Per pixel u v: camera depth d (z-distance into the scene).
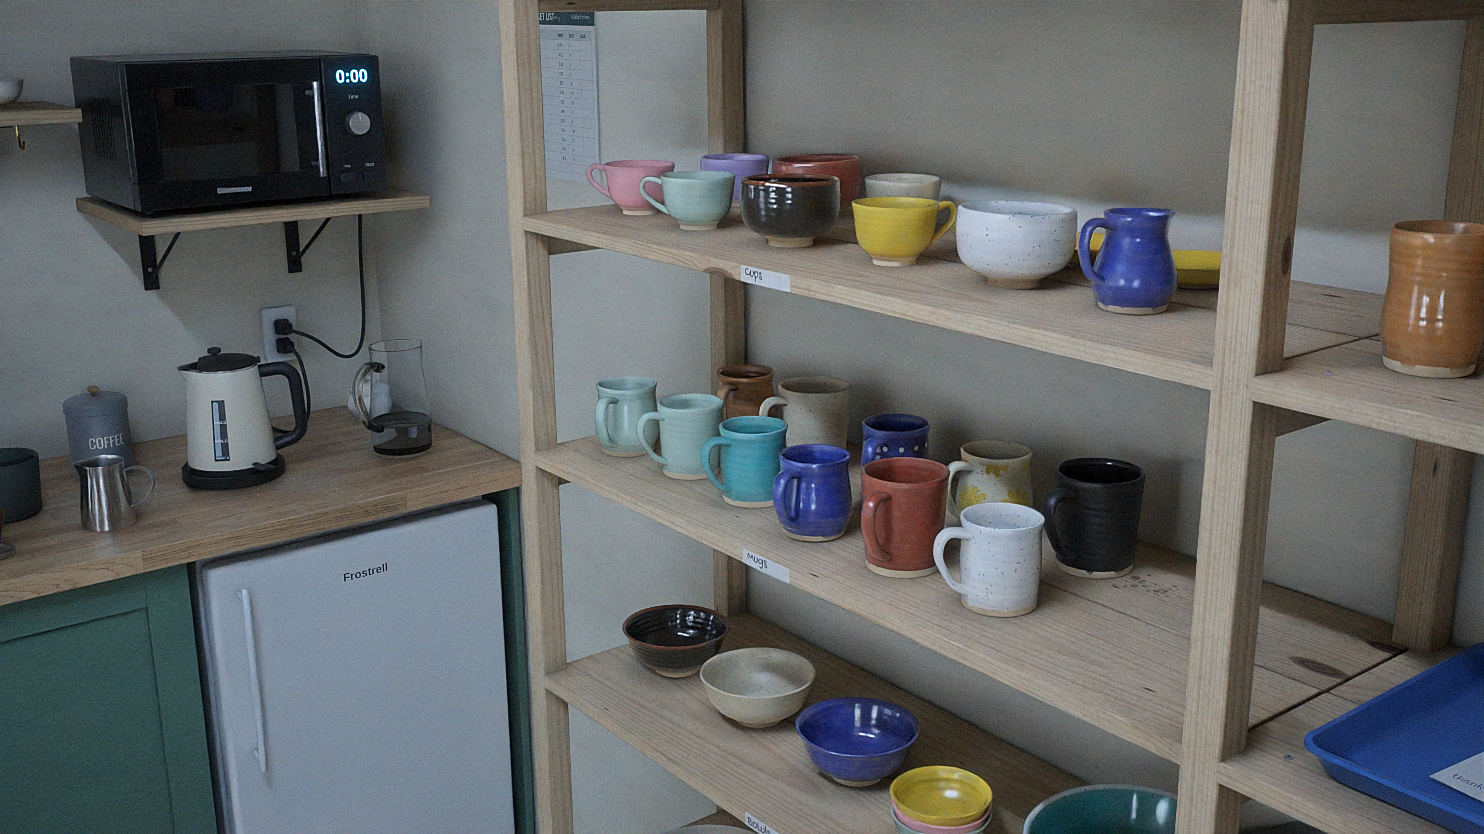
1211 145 1.538
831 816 1.747
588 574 2.717
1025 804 1.770
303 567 2.610
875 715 1.884
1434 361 1.100
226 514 2.560
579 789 2.891
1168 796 1.642
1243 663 1.192
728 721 1.975
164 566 2.428
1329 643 1.419
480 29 2.683
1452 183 1.302
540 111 1.916
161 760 2.546
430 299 3.033
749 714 1.914
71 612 2.391
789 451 1.716
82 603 2.399
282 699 2.639
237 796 2.626
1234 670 1.186
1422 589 1.390
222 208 2.659
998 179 1.774
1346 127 1.419
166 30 2.847
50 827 2.452
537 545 2.058
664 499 1.830
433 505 2.714
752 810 1.761
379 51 3.020
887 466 1.628
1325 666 1.371
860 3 1.907
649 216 1.920
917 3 1.828
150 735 2.524
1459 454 1.348
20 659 2.365
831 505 1.669
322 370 3.188
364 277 3.203
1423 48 1.348
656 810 2.671
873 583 1.568
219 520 2.531
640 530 2.549
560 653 2.119
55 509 2.589
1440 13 1.177
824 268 1.556
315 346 3.167
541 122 1.920
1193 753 1.221
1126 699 1.309
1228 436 1.142
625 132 2.376
